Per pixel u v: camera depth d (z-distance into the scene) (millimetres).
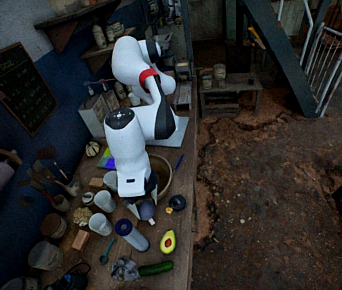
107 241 844
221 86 2278
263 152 2090
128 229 624
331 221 1432
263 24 1609
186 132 1273
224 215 1683
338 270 1207
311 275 1213
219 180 1949
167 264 702
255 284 1245
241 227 1575
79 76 1308
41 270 777
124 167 449
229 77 2452
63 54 1126
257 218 1600
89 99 1205
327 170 1765
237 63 2830
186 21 1687
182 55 3873
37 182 925
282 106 2566
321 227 1417
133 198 506
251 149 2150
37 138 940
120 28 1422
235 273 1326
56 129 1088
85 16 1334
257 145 2174
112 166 1153
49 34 975
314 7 6102
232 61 2818
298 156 1959
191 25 4748
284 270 1268
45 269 750
